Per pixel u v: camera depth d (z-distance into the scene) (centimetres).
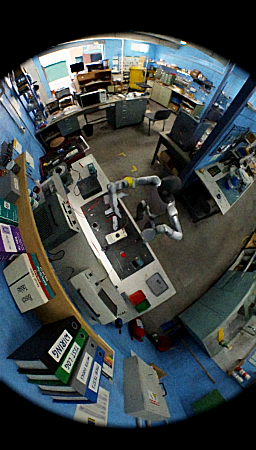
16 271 26.0
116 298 67.3
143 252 104.4
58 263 68.7
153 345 143.7
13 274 25.6
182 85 165.3
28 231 36.2
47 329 24.8
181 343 138.2
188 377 63.8
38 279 28.9
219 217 205.2
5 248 24.2
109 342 62.8
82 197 102.5
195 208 187.8
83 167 116.4
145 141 227.1
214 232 198.7
